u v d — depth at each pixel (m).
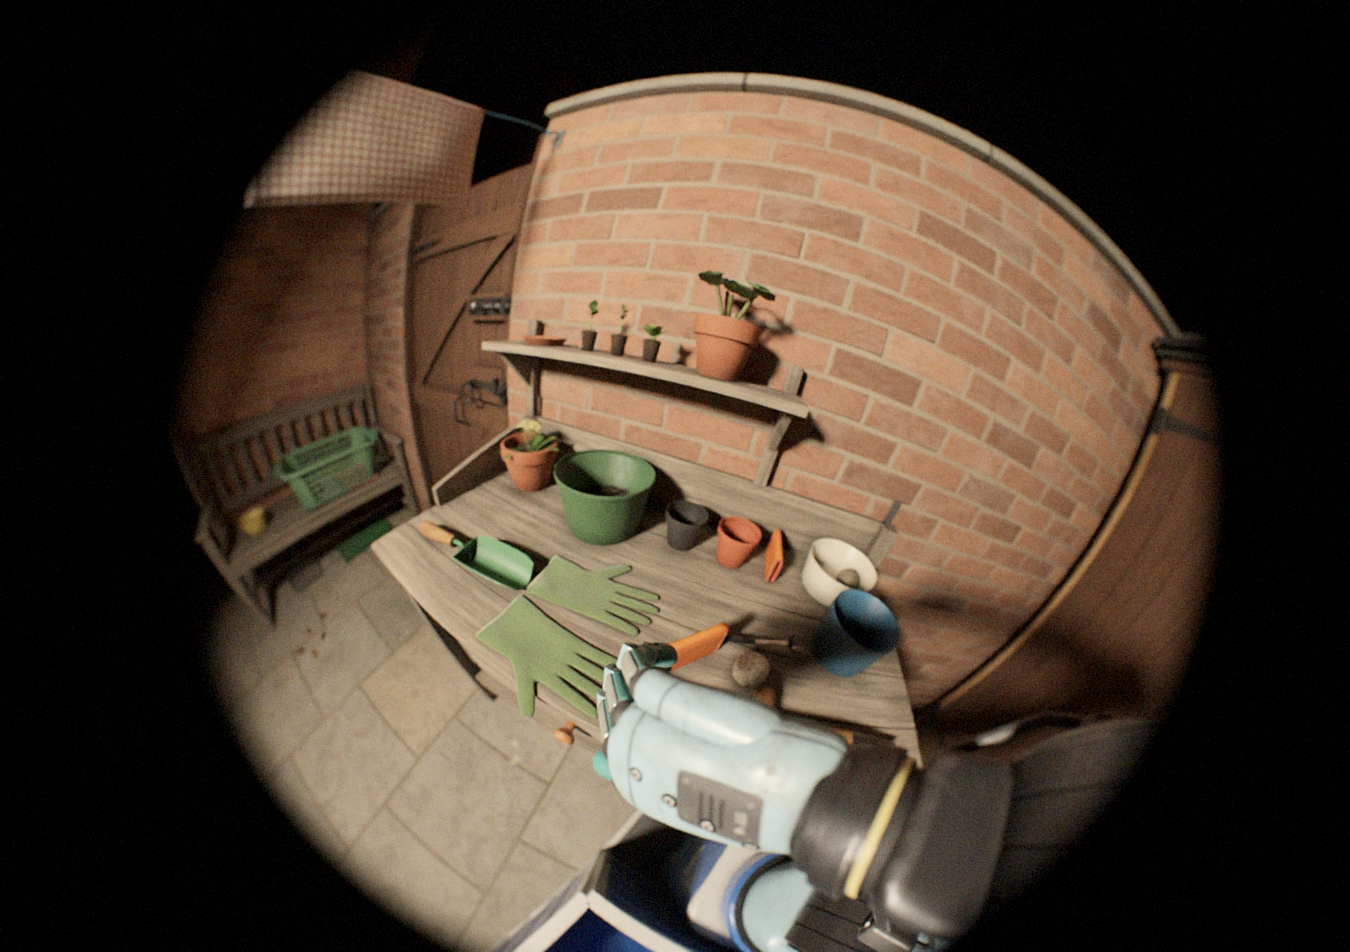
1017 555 0.518
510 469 0.615
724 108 0.318
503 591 0.396
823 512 0.622
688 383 0.441
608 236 0.517
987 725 0.463
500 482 0.665
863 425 0.552
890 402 0.515
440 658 0.778
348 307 0.744
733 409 0.618
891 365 0.485
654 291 0.554
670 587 0.505
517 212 0.544
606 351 0.594
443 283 0.727
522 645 0.324
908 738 0.262
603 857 0.272
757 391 0.428
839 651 0.362
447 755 0.479
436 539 0.410
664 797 0.079
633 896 0.160
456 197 0.299
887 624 0.395
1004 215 0.242
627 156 0.416
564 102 0.323
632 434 0.713
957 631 0.674
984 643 0.659
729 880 0.171
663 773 0.085
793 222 0.420
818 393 0.552
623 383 0.663
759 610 0.493
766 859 0.189
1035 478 0.436
